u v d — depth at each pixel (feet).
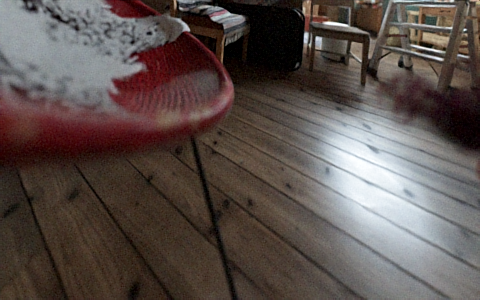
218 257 1.085
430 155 2.030
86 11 1.660
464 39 6.019
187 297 0.931
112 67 1.382
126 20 1.988
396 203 1.483
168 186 1.465
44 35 1.215
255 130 2.193
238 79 3.586
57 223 1.179
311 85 3.594
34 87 0.859
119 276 0.981
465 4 3.573
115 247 1.091
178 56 1.902
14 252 1.036
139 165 1.623
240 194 1.450
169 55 1.898
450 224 1.364
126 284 0.956
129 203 1.324
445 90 3.327
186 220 1.252
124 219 1.228
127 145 0.349
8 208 1.235
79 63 1.237
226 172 1.626
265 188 1.514
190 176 1.562
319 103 2.941
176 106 1.085
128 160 1.663
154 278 0.986
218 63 1.599
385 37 4.693
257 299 0.943
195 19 3.311
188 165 1.662
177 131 0.453
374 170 1.776
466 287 1.049
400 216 1.390
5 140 0.240
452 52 3.411
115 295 0.919
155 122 0.416
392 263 1.127
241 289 0.972
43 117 0.279
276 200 1.428
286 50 4.282
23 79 0.862
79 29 1.494
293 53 4.195
